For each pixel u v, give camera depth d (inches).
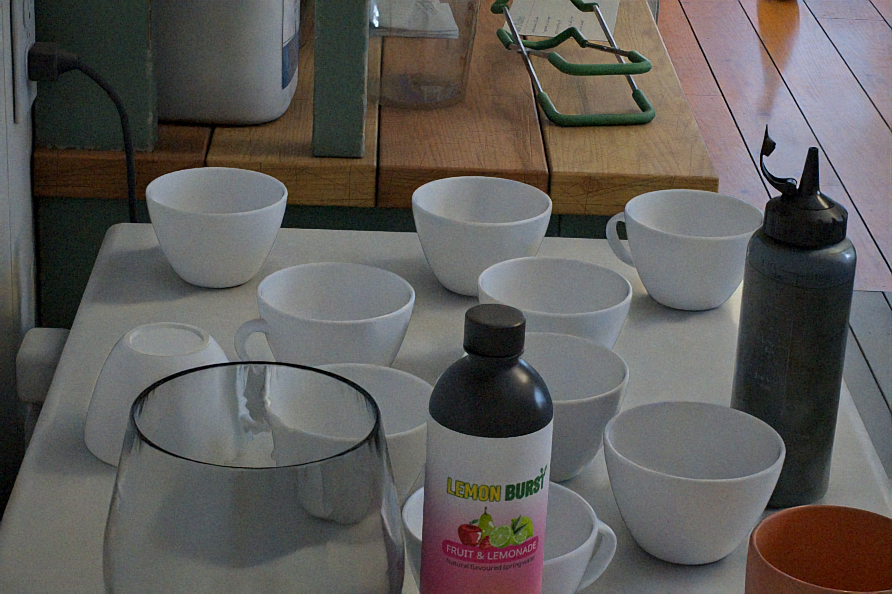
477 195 58.97
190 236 55.65
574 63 74.19
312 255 59.54
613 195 63.77
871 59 204.62
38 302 65.49
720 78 196.30
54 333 55.85
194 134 65.18
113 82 62.62
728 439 45.79
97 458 47.58
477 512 35.11
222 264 56.19
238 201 58.73
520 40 71.36
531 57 74.68
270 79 65.67
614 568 44.05
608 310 50.52
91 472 46.95
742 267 56.32
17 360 54.80
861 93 193.91
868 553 38.68
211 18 64.51
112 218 64.25
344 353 49.58
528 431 34.74
